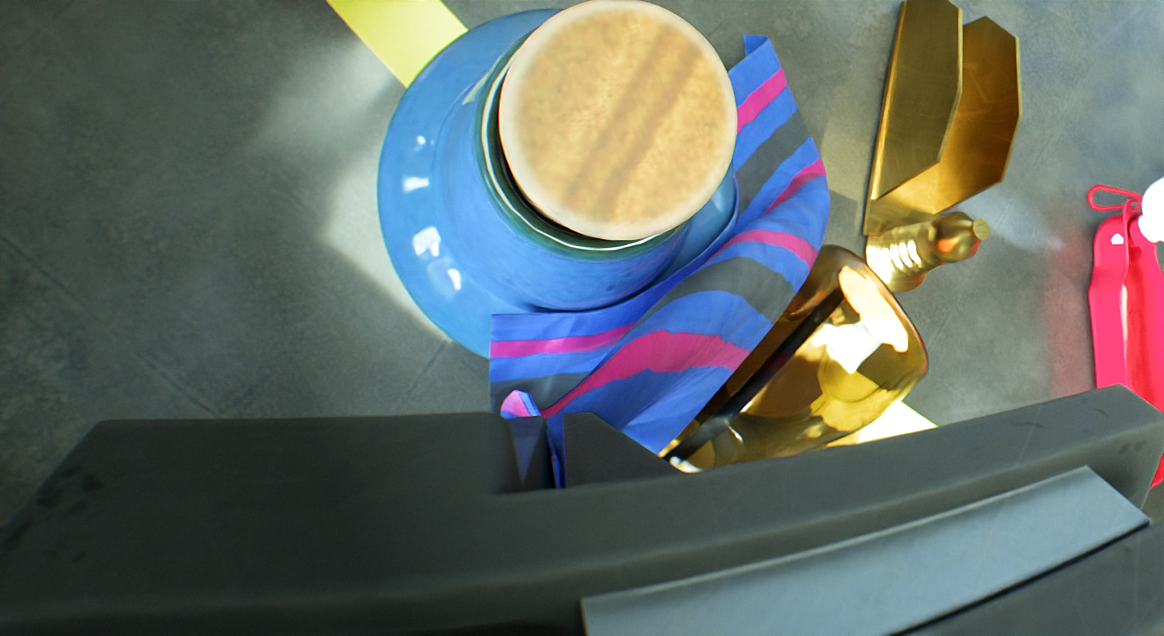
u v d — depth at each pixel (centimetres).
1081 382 46.8
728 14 29.2
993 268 41.3
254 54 12.8
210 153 11.5
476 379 19.2
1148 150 56.0
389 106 17.3
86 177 7.7
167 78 10.1
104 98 8.2
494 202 7.9
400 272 11.6
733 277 14.5
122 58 8.7
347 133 15.9
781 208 22.6
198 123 11.1
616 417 9.0
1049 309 44.9
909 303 36.2
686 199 8.7
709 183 9.0
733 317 14.2
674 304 11.6
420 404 17.3
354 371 15.4
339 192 15.6
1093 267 48.6
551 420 7.1
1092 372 47.8
